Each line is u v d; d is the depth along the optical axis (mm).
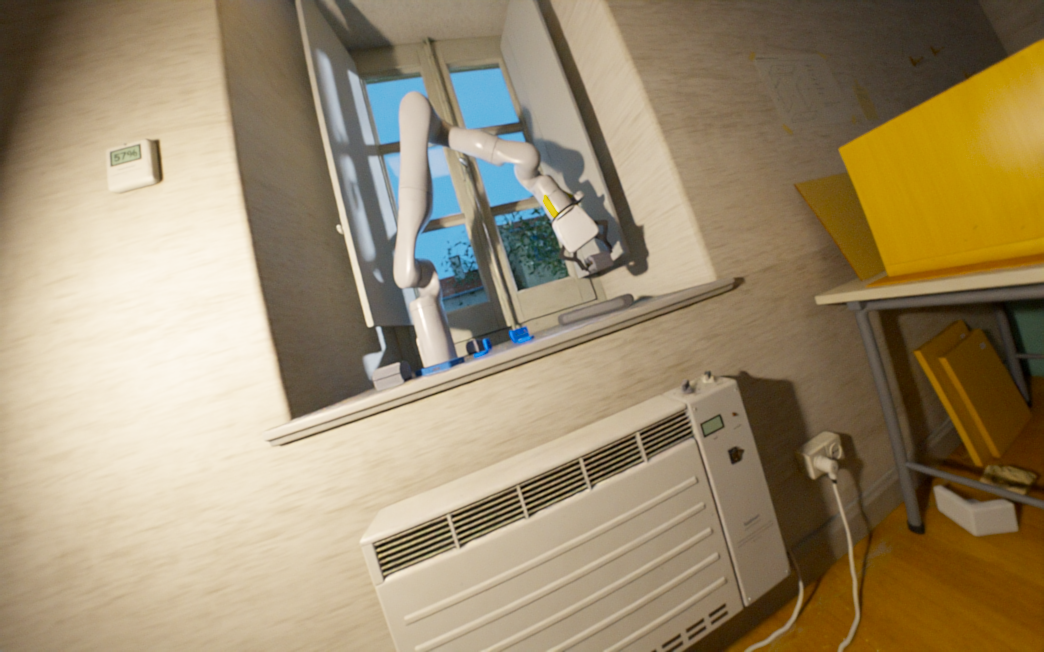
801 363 642
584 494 410
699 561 428
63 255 399
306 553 419
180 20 478
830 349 666
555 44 902
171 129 455
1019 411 677
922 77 968
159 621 365
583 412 530
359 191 709
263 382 439
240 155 484
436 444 476
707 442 456
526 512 391
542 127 936
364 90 969
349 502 440
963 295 430
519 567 378
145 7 468
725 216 652
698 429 456
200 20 486
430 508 382
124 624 355
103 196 421
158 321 419
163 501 390
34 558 341
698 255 646
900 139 480
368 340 735
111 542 367
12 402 360
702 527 436
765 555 451
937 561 491
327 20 871
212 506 402
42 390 372
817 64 813
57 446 367
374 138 947
